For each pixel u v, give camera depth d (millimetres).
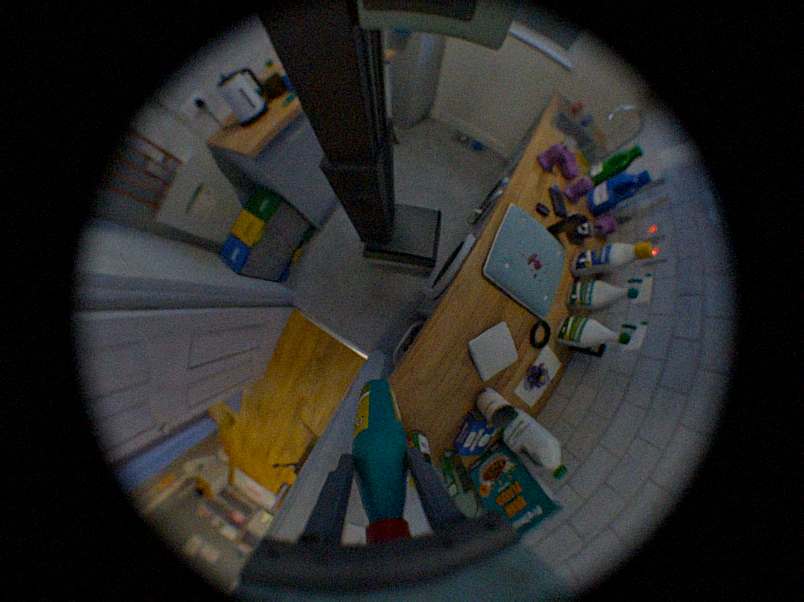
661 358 147
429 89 829
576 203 423
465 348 415
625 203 333
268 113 331
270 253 948
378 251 1016
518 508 210
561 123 472
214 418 1230
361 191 494
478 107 905
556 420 369
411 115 1032
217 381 664
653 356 170
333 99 173
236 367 823
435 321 408
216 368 631
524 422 354
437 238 1074
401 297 1308
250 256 792
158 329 255
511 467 321
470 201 1305
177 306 339
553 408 405
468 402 423
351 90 158
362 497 87
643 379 177
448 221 1302
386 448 125
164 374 297
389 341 1317
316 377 1296
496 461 376
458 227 1309
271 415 1282
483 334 407
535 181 409
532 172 407
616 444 165
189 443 743
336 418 433
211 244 710
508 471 318
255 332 905
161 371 282
